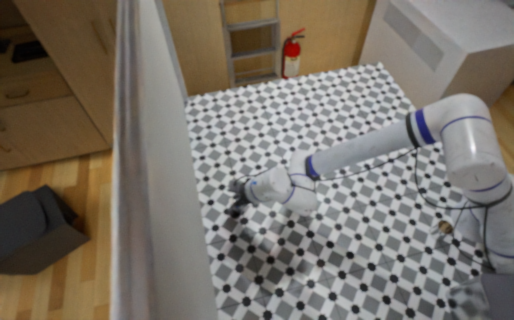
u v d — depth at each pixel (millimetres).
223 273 1268
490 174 706
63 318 1874
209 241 1346
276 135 1677
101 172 2479
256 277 1256
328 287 1227
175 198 778
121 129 421
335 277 1249
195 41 1871
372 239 1335
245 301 1205
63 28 1625
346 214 1405
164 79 1096
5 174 2489
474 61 1860
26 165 2429
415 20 2109
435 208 1412
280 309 1186
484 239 925
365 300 1197
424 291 1210
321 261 1287
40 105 2024
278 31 2466
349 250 1310
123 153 398
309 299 1204
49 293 1958
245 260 1296
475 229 1282
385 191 1468
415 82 2266
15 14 1997
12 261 1742
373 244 1323
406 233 1347
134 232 343
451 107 810
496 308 948
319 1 2418
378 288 1220
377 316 1163
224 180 1522
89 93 1985
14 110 2007
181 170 1024
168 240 588
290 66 2667
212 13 1755
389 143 947
